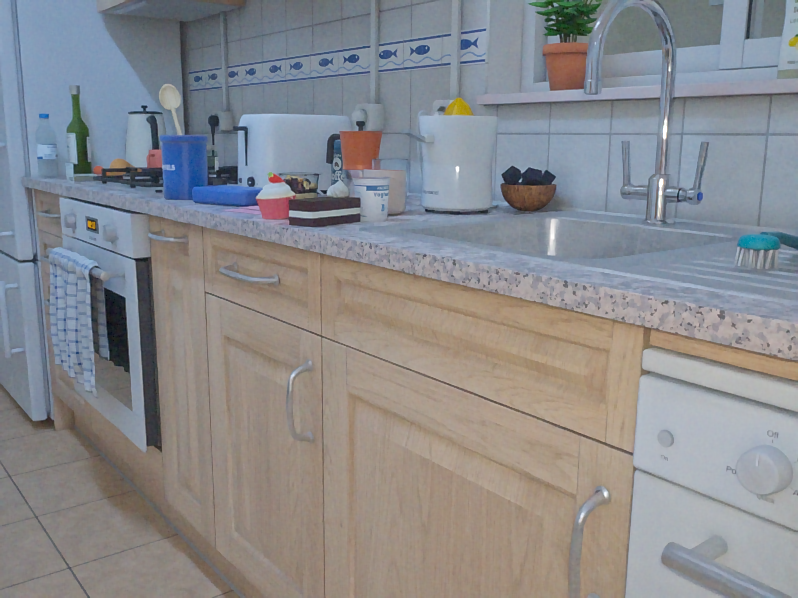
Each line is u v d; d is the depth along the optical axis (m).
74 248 2.187
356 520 1.254
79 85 2.617
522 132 1.626
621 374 0.796
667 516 0.758
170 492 1.916
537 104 1.585
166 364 1.834
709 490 0.713
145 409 1.902
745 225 1.266
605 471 0.827
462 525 1.031
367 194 1.307
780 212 1.219
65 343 2.134
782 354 0.622
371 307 1.139
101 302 1.931
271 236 1.273
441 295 1.008
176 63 2.880
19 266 2.670
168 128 2.902
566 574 0.901
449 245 1.033
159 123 2.675
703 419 0.710
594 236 1.346
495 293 0.928
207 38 2.747
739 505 0.691
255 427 1.494
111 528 2.118
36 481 2.400
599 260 0.904
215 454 1.663
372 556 1.216
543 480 0.902
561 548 0.900
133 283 1.826
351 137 1.602
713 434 0.703
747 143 1.248
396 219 1.358
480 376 0.967
